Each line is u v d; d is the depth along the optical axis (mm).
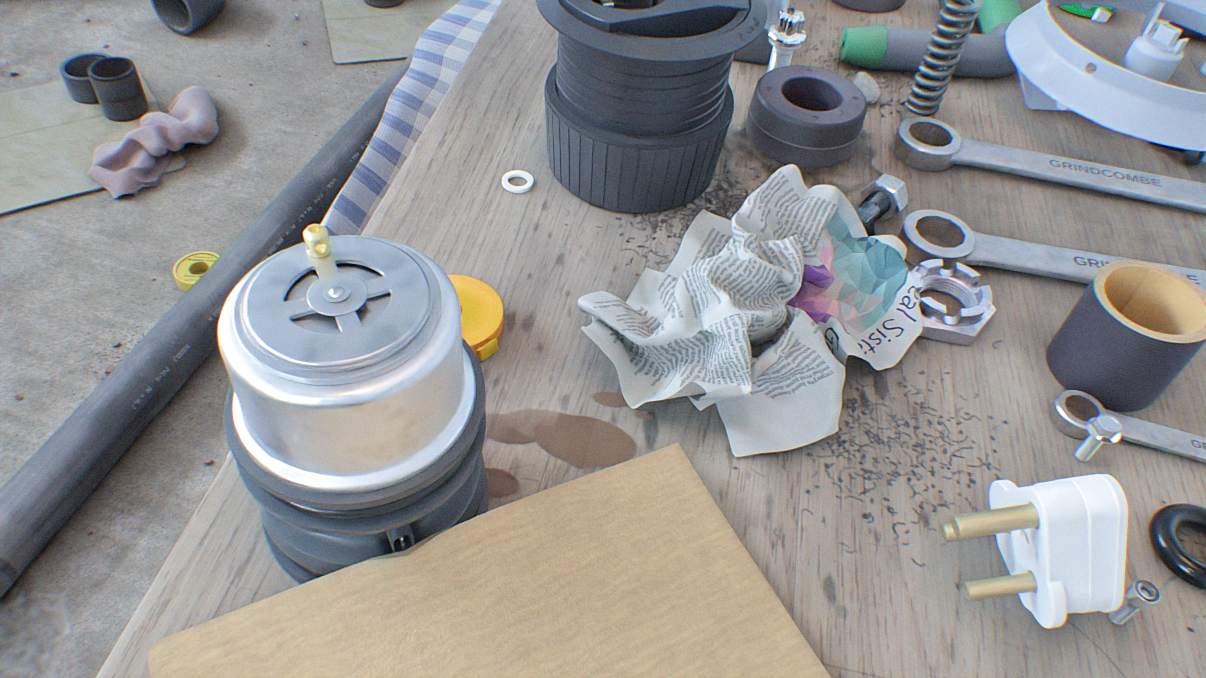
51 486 1184
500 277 460
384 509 296
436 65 667
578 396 410
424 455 292
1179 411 430
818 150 532
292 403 258
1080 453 402
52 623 1141
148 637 320
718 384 378
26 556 1151
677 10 434
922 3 706
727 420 403
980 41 611
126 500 1267
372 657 307
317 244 283
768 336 409
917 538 371
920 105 588
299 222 1591
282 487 285
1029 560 338
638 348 428
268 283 278
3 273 1550
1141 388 413
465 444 302
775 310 396
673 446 380
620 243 484
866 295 463
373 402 262
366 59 2090
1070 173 543
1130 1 641
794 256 421
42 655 1112
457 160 524
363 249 292
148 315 1508
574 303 451
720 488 381
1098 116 541
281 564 338
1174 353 395
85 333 1471
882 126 582
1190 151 566
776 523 371
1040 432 415
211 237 1649
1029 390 433
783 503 378
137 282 1558
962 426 414
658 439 397
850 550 365
